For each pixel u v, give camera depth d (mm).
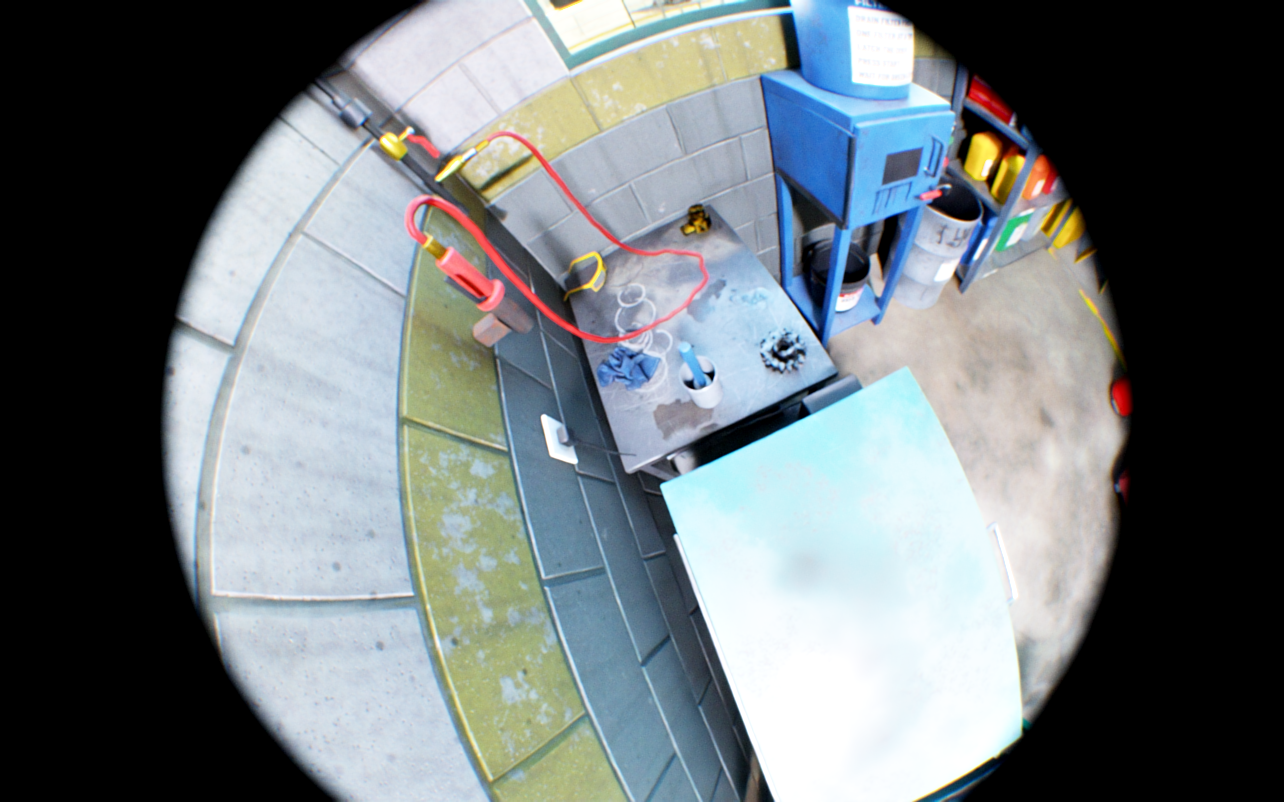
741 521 618
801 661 504
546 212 903
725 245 949
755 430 1255
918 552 481
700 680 734
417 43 301
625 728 396
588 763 295
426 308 431
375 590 212
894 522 514
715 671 860
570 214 944
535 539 465
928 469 511
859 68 377
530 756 244
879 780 345
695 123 750
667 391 887
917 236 1033
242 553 113
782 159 845
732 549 610
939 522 478
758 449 642
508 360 618
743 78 621
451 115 515
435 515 319
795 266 1505
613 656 483
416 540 281
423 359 393
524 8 325
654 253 988
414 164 442
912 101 410
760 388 804
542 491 541
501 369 580
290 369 199
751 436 1255
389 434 300
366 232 333
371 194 351
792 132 691
